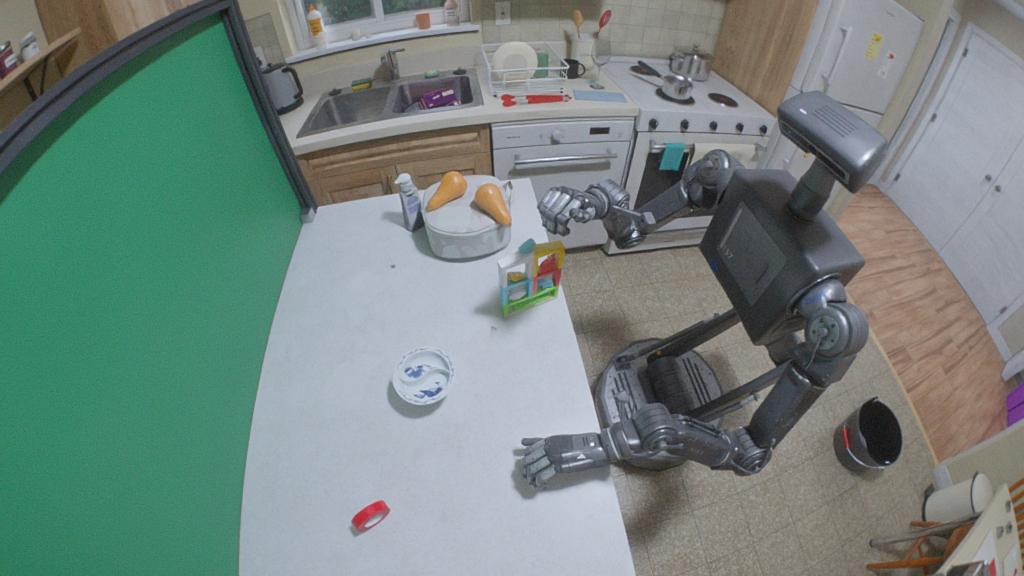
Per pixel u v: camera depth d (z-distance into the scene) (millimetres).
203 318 567
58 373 230
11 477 113
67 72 475
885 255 2128
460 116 1249
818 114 411
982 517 424
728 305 1839
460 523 576
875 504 1100
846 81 1140
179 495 402
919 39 913
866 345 1644
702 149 1403
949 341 1608
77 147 262
